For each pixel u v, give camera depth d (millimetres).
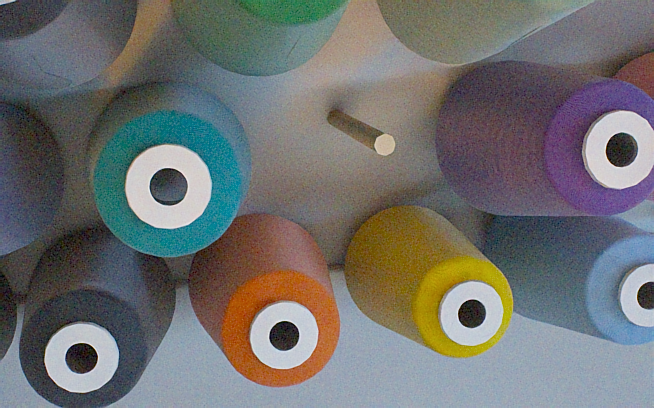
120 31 308
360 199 457
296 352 351
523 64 382
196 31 308
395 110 419
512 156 336
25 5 229
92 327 336
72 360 360
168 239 292
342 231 472
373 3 375
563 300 398
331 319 360
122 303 347
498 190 362
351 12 376
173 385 567
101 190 288
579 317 391
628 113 307
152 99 322
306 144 424
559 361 628
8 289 426
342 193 452
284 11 241
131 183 281
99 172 288
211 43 305
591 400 675
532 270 422
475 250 389
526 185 335
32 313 343
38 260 447
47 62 271
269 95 400
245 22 254
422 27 319
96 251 395
